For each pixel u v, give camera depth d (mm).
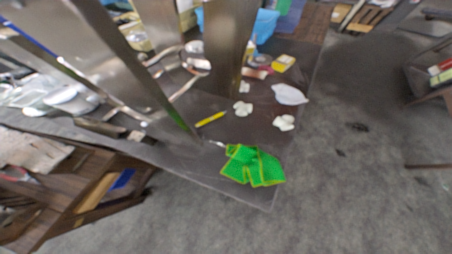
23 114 1382
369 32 2506
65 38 114
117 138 587
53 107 666
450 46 2231
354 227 881
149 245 825
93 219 590
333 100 1522
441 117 1396
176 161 544
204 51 485
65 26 96
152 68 893
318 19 1380
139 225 879
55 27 103
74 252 805
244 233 860
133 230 865
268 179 496
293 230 870
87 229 866
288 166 1101
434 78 1487
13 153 477
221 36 403
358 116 1396
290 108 705
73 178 505
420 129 1312
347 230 872
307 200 966
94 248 816
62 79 333
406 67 1678
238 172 519
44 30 115
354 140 1239
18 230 406
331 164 1113
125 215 909
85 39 102
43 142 496
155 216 907
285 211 928
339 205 950
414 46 2223
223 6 326
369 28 2249
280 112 690
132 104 281
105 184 574
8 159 465
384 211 932
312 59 966
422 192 1000
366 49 2159
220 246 825
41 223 429
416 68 1652
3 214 377
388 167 1102
